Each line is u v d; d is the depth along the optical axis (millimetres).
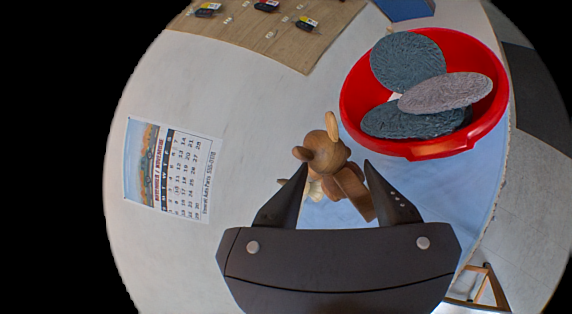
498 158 180
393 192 93
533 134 383
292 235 58
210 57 190
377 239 56
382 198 93
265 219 73
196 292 365
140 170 143
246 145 400
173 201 270
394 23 440
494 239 625
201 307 383
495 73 93
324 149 138
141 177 150
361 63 328
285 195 92
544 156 309
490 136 194
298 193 108
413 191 316
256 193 478
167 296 217
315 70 424
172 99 168
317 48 369
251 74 310
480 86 110
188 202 315
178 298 274
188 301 322
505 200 613
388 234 58
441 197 268
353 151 470
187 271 331
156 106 130
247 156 415
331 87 489
